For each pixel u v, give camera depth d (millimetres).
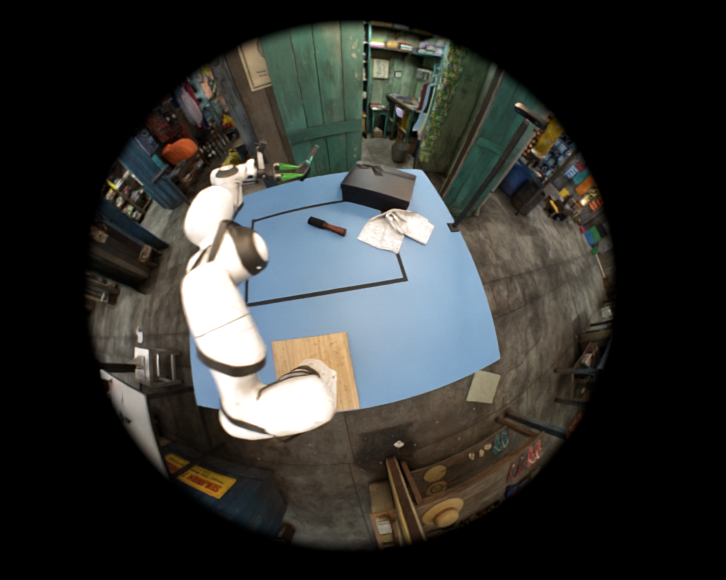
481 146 840
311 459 1006
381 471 951
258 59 260
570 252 1701
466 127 1215
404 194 703
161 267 1680
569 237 1848
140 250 1427
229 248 258
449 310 653
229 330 199
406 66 1167
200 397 521
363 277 706
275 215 831
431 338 620
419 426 1103
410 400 1193
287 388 237
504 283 1507
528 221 1866
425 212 822
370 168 771
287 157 942
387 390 561
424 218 792
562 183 2286
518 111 172
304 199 862
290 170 1052
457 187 1346
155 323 1390
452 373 568
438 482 717
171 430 916
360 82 487
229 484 564
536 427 581
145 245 1413
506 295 1460
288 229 795
